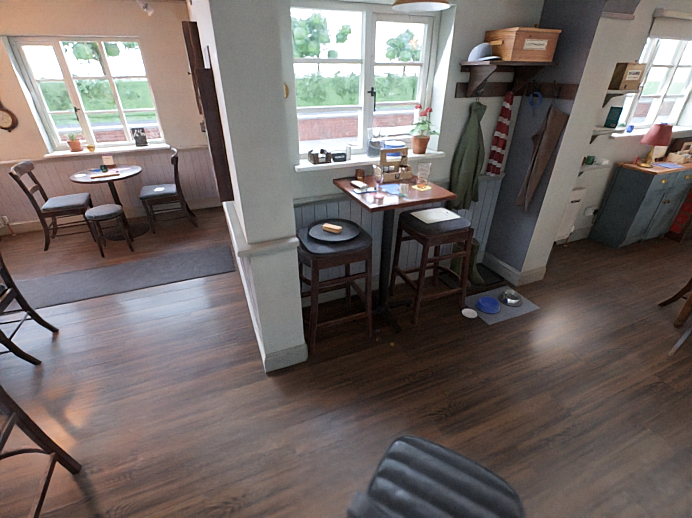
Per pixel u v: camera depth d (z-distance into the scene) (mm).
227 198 2030
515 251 2974
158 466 1649
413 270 2841
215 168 1924
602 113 3053
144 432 1805
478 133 2504
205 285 3045
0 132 3567
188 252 3590
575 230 3752
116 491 1548
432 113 2522
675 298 2655
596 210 3633
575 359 2255
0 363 2229
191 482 1585
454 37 2196
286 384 2085
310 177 2274
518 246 2933
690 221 3648
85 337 2451
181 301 2834
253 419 1875
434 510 841
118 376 2138
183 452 1711
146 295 2910
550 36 2140
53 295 2906
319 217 2445
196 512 1476
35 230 4095
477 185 2731
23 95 3501
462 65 2295
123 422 1857
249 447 1735
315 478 1602
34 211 4016
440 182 2687
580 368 2186
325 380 2112
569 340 2414
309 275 2655
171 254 3558
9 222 3970
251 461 1672
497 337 2445
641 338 2427
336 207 2459
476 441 1760
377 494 880
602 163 3078
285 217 1727
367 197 1981
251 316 2622
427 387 2063
